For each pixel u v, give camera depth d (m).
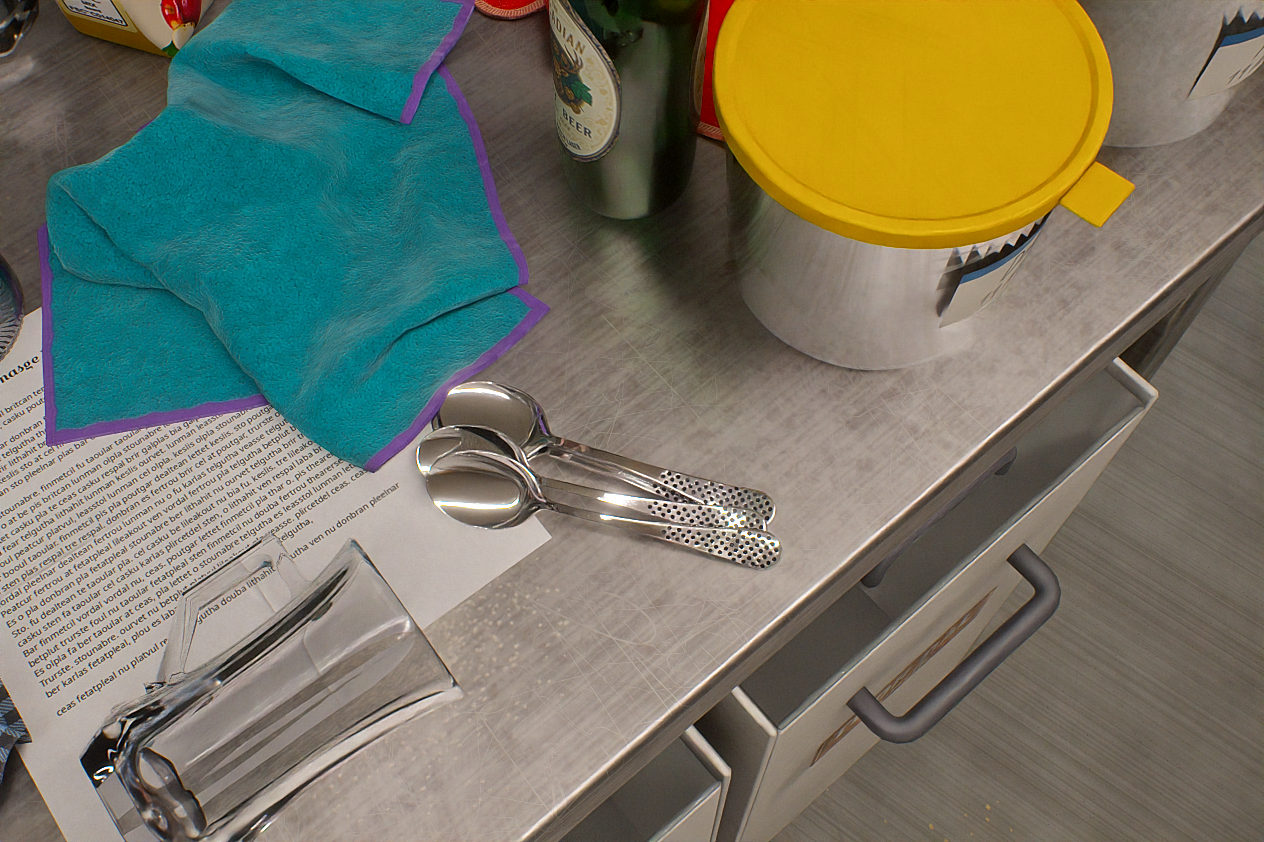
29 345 0.525
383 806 0.443
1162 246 0.536
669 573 0.478
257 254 0.517
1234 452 1.474
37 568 0.482
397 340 0.513
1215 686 1.356
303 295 0.519
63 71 0.590
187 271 0.509
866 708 0.767
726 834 0.981
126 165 0.508
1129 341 0.546
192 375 0.514
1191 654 1.372
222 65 0.559
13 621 0.473
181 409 0.507
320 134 0.547
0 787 0.432
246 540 0.485
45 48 0.596
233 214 0.528
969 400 0.507
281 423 0.507
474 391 0.500
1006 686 1.361
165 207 0.520
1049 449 0.856
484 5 0.598
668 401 0.509
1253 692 1.353
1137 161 0.555
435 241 0.526
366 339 0.498
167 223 0.522
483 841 0.437
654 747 0.468
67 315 0.528
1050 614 0.795
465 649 0.467
